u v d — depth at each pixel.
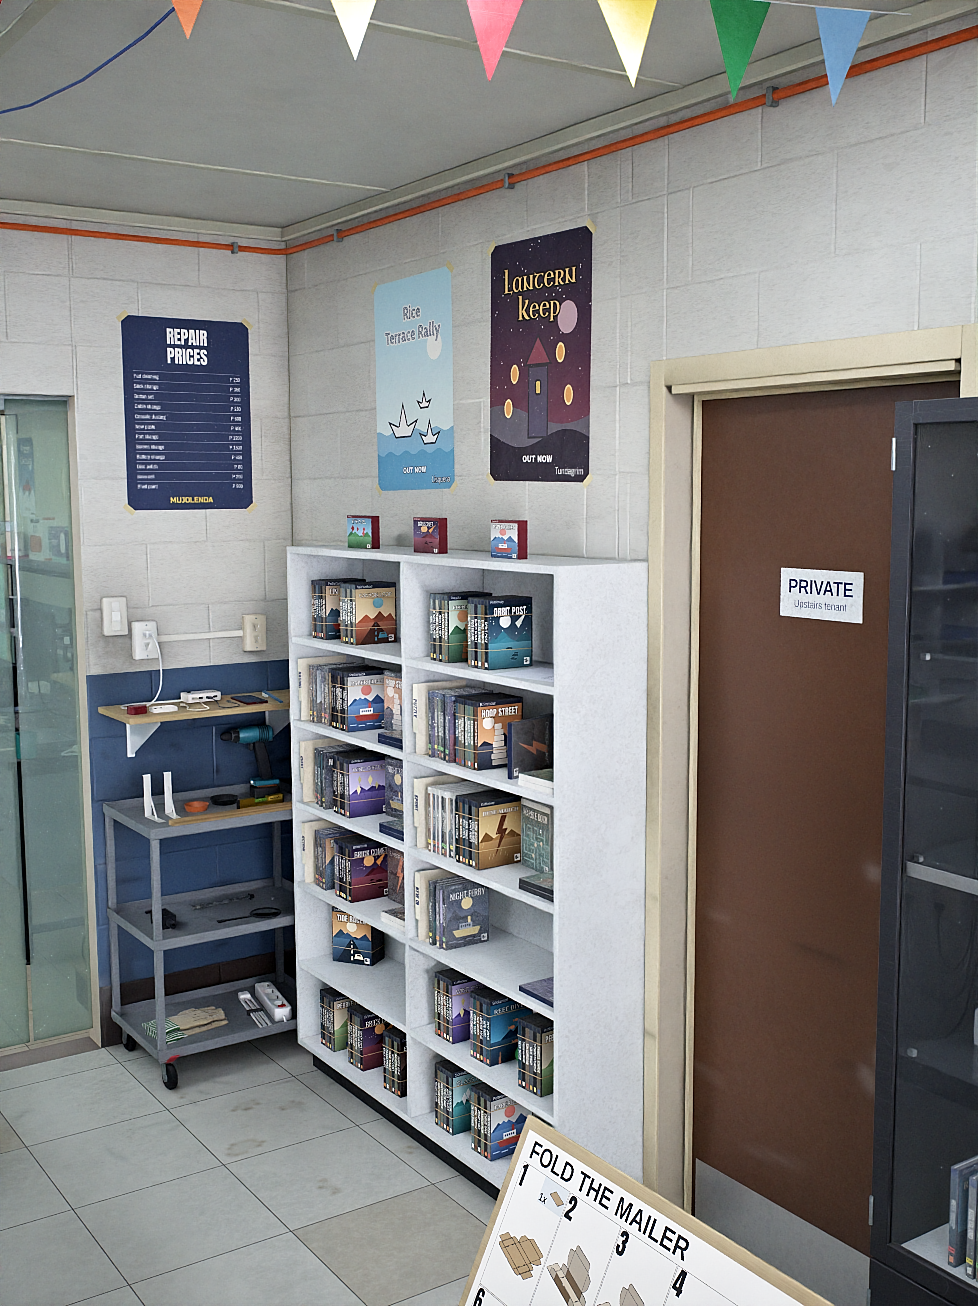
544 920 3.569
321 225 4.258
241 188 3.890
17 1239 3.317
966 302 2.412
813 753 2.883
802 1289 1.168
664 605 3.130
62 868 5.300
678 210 2.991
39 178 3.752
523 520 3.288
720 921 3.155
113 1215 3.424
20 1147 3.780
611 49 2.667
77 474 4.228
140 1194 3.525
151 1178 3.607
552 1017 3.148
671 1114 3.299
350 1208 3.452
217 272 4.407
